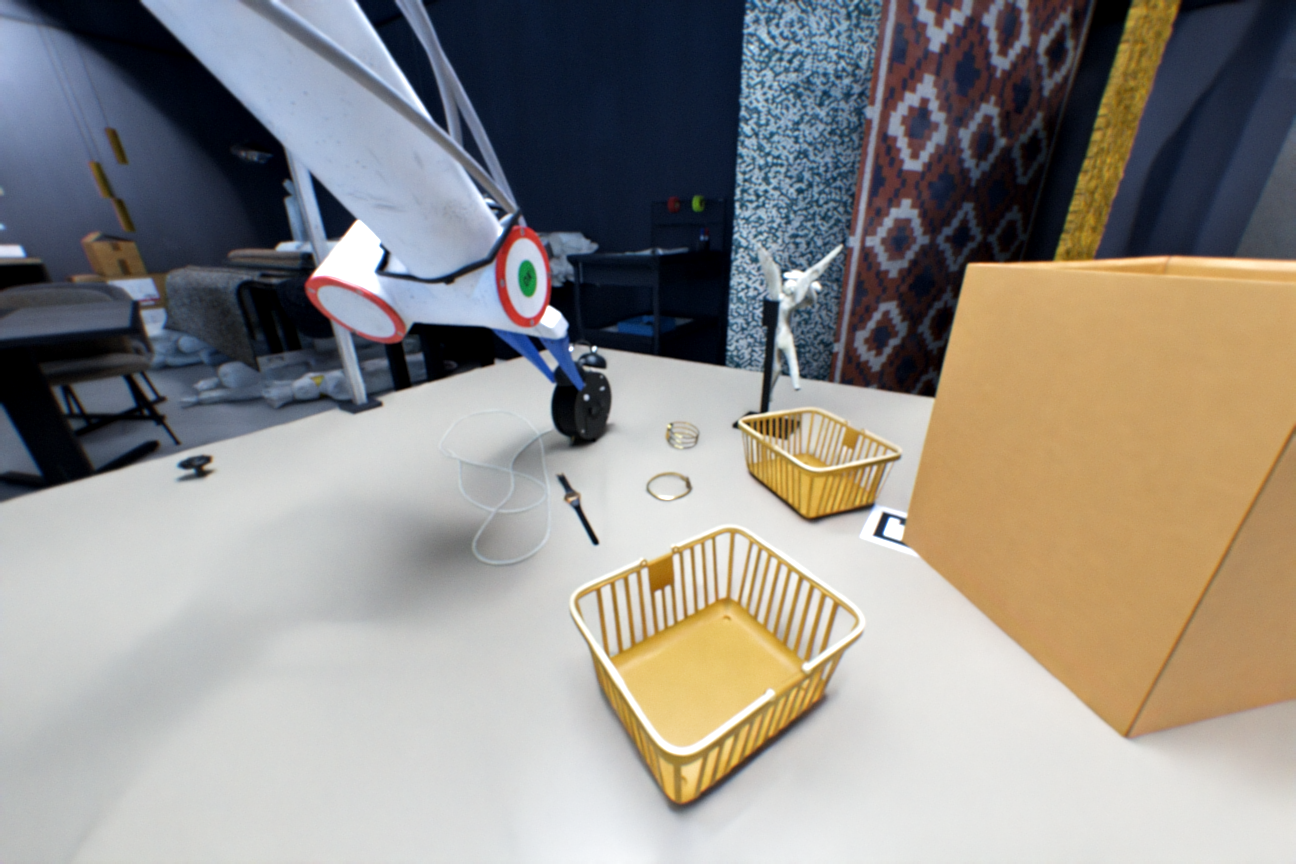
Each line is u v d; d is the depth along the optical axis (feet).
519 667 1.210
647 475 2.171
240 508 1.944
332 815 0.904
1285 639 0.986
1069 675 1.128
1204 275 1.355
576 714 1.089
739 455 2.356
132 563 1.620
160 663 1.234
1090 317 1.022
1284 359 0.747
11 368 5.764
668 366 3.970
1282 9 4.745
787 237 4.999
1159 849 0.840
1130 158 5.628
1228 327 0.808
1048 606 1.166
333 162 0.804
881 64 3.448
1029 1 4.286
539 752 1.010
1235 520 0.819
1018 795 0.923
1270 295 0.757
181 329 12.681
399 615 1.382
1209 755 0.989
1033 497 1.182
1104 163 3.319
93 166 11.259
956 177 4.498
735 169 8.184
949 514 1.457
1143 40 3.006
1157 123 5.428
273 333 13.094
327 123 0.748
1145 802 0.909
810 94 4.546
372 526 1.811
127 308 6.704
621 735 1.042
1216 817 0.884
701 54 7.885
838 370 4.363
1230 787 0.931
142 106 13.158
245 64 0.662
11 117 11.434
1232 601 0.893
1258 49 4.897
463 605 1.417
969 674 1.176
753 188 4.643
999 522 1.285
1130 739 1.021
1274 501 0.800
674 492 2.024
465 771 0.976
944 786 0.939
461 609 1.401
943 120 4.096
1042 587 1.177
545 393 3.324
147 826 0.891
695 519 1.830
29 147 11.732
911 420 2.768
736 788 0.940
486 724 1.070
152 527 1.822
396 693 1.145
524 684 1.164
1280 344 0.750
